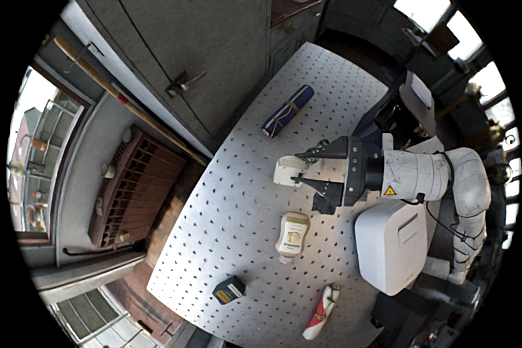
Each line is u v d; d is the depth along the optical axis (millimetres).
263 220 513
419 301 228
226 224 509
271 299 447
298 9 646
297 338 392
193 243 491
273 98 613
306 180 264
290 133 579
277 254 488
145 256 1129
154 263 1124
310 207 523
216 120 653
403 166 144
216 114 624
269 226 509
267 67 757
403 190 146
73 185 360
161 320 945
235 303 441
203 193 531
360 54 1746
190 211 516
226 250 489
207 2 210
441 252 1061
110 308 731
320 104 611
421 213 324
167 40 218
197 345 521
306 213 518
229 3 259
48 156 669
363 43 1813
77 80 211
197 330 670
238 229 506
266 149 565
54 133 705
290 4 670
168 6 149
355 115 604
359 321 396
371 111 484
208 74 425
